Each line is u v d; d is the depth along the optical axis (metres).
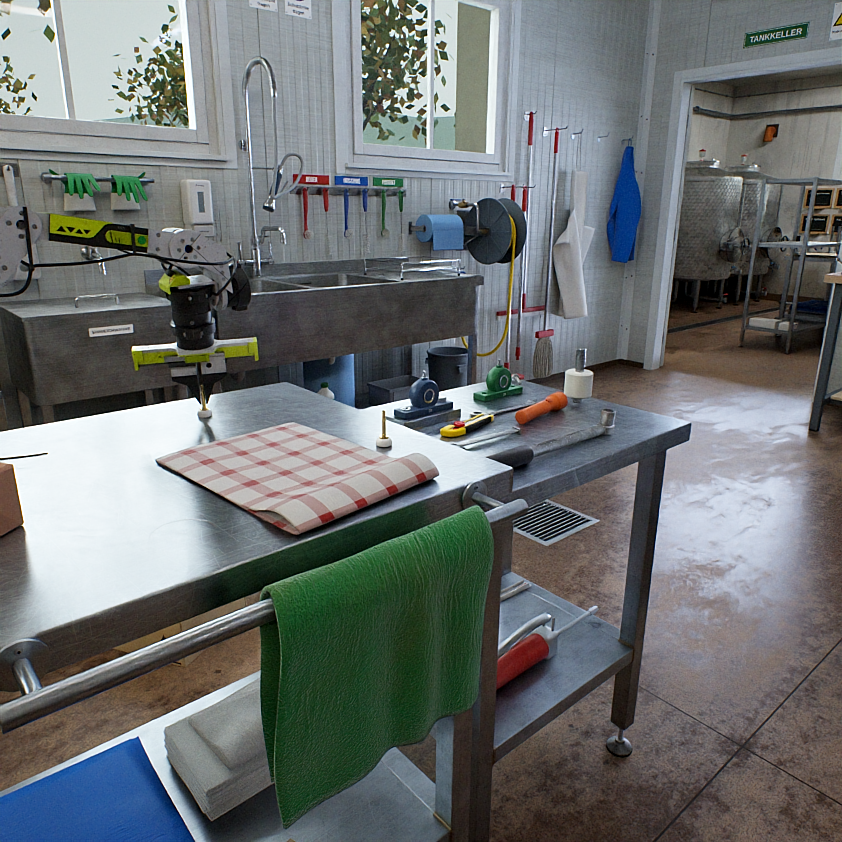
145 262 2.955
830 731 1.667
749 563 2.458
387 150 3.646
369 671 0.674
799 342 6.607
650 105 5.005
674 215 5.105
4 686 0.530
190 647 0.557
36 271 2.646
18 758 1.565
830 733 1.661
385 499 0.797
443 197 3.975
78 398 2.400
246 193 3.183
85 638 0.568
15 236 0.837
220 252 1.001
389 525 0.772
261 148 3.179
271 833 1.046
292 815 0.649
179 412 1.125
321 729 0.650
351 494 0.767
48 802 1.084
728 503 2.960
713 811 1.442
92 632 0.571
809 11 4.133
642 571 1.439
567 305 4.783
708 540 2.627
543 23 4.180
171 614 0.616
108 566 0.643
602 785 1.505
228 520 0.740
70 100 2.651
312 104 3.297
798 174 9.107
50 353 2.308
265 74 3.111
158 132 2.869
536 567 2.418
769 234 8.830
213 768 1.091
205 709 1.201
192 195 2.925
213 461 0.891
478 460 0.922
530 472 1.096
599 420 1.369
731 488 3.121
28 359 2.295
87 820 1.053
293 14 3.131
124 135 2.786
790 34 4.232
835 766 1.562
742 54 4.466
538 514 2.839
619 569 2.409
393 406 1.453
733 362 5.712
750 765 1.563
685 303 9.302
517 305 4.622
